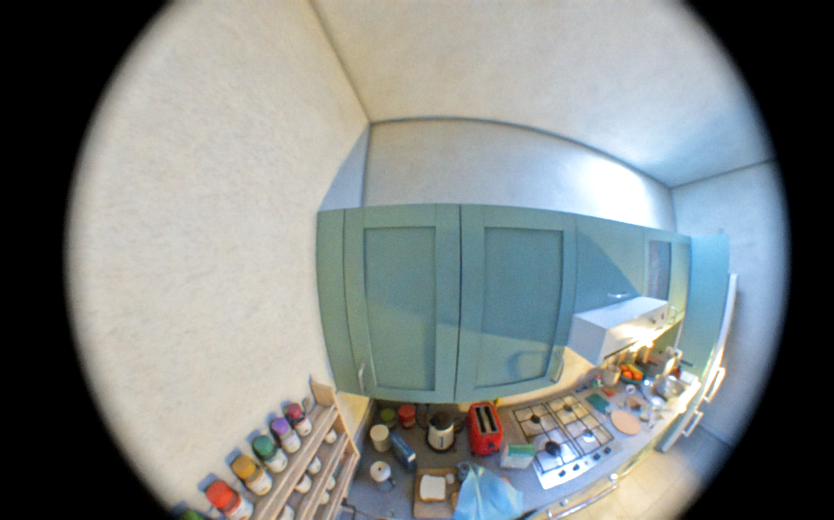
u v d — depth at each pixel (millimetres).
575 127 593
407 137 762
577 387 701
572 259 406
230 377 125
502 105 598
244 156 169
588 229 402
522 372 423
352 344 435
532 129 727
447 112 698
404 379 438
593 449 253
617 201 705
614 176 702
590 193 718
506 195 745
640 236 385
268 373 209
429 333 433
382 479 280
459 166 753
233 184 161
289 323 307
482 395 421
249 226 210
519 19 172
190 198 90
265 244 253
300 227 366
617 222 393
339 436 306
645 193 680
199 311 105
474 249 419
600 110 404
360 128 648
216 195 133
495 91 518
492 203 748
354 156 640
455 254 421
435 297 432
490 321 426
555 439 406
